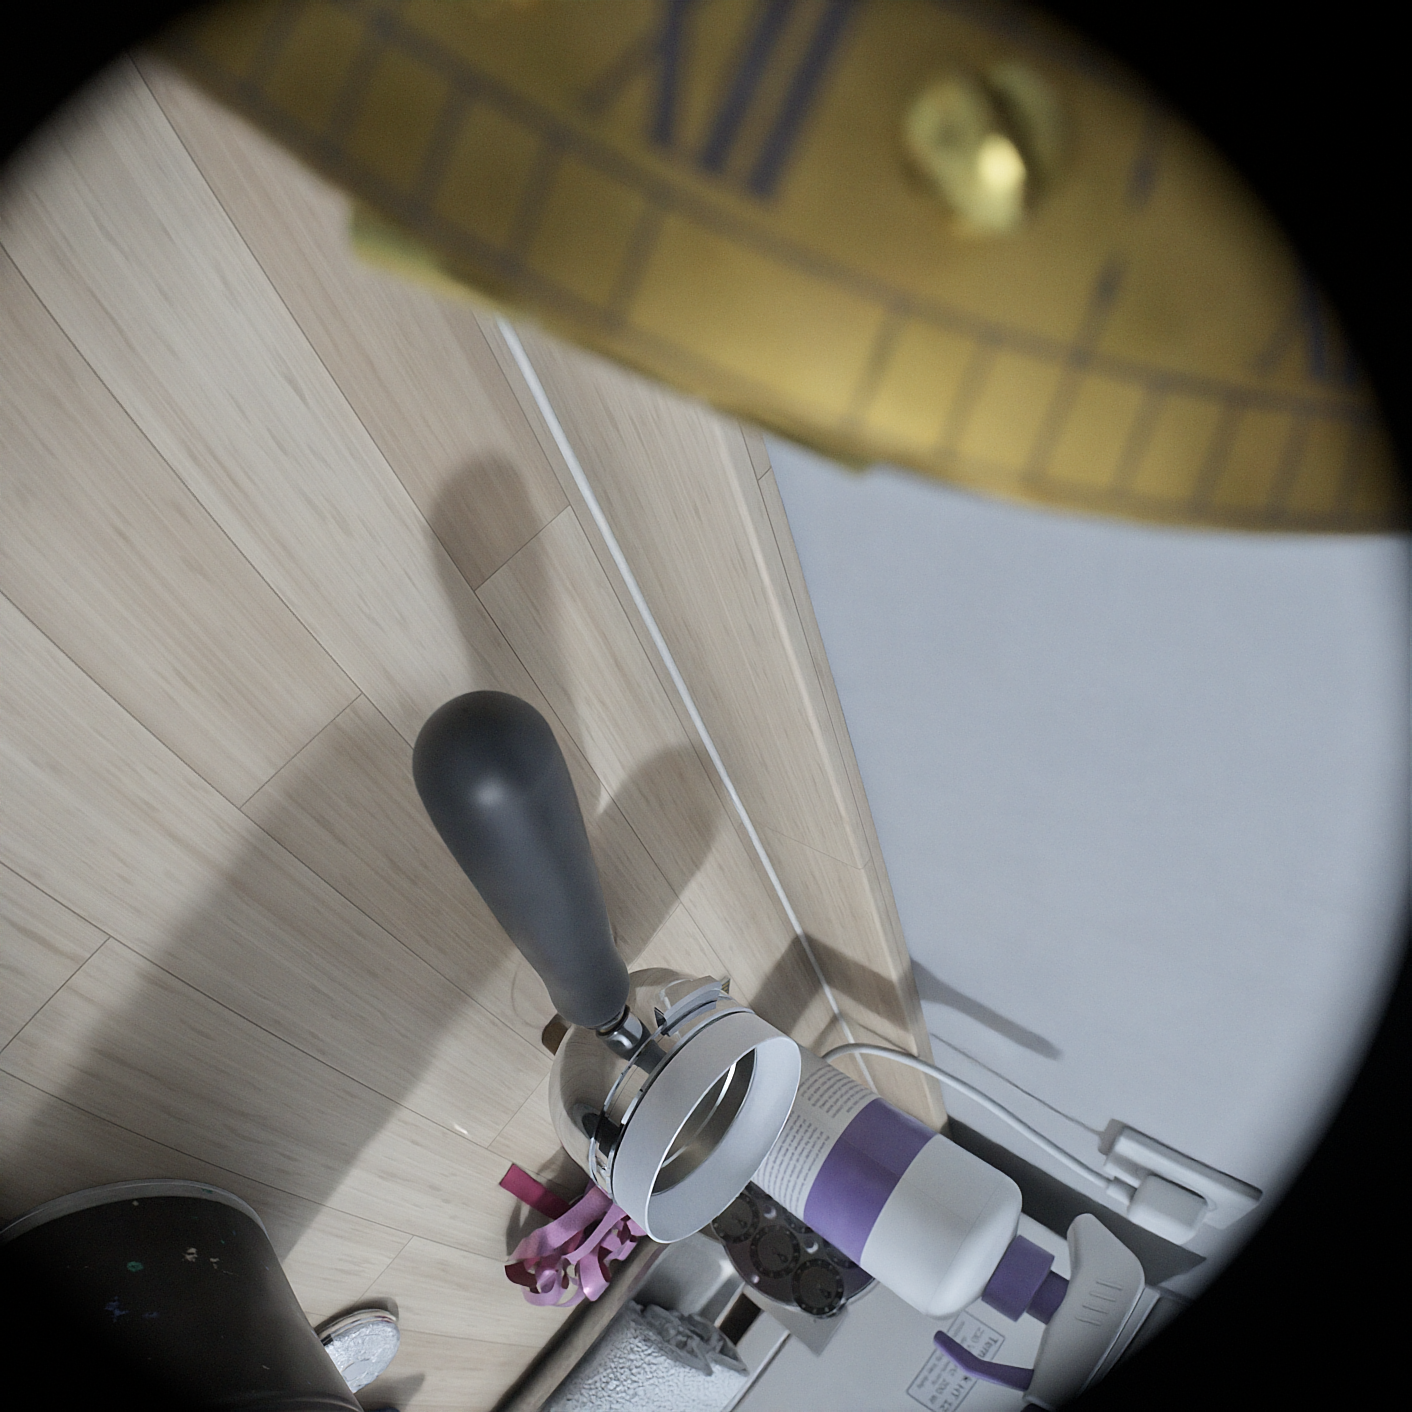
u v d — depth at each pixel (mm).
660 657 262
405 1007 224
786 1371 471
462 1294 284
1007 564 161
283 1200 209
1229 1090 249
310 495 165
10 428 121
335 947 201
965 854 263
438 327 174
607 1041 207
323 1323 234
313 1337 165
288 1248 215
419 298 169
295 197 143
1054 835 219
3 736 134
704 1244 391
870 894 302
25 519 127
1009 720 197
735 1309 528
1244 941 190
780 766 269
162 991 169
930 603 186
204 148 128
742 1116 236
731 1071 242
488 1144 269
